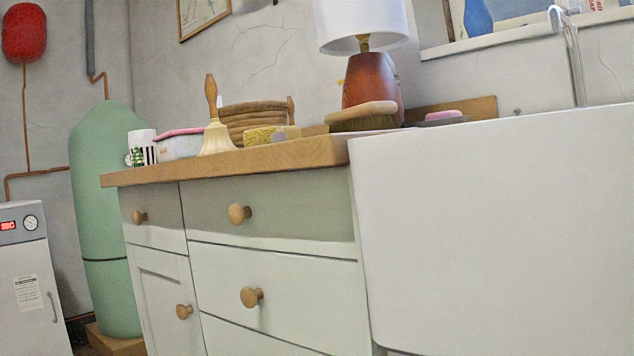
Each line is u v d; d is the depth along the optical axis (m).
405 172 0.445
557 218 0.338
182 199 0.890
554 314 0.345
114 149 1.822
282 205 0.663
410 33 1.106
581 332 0.327
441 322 0.433
